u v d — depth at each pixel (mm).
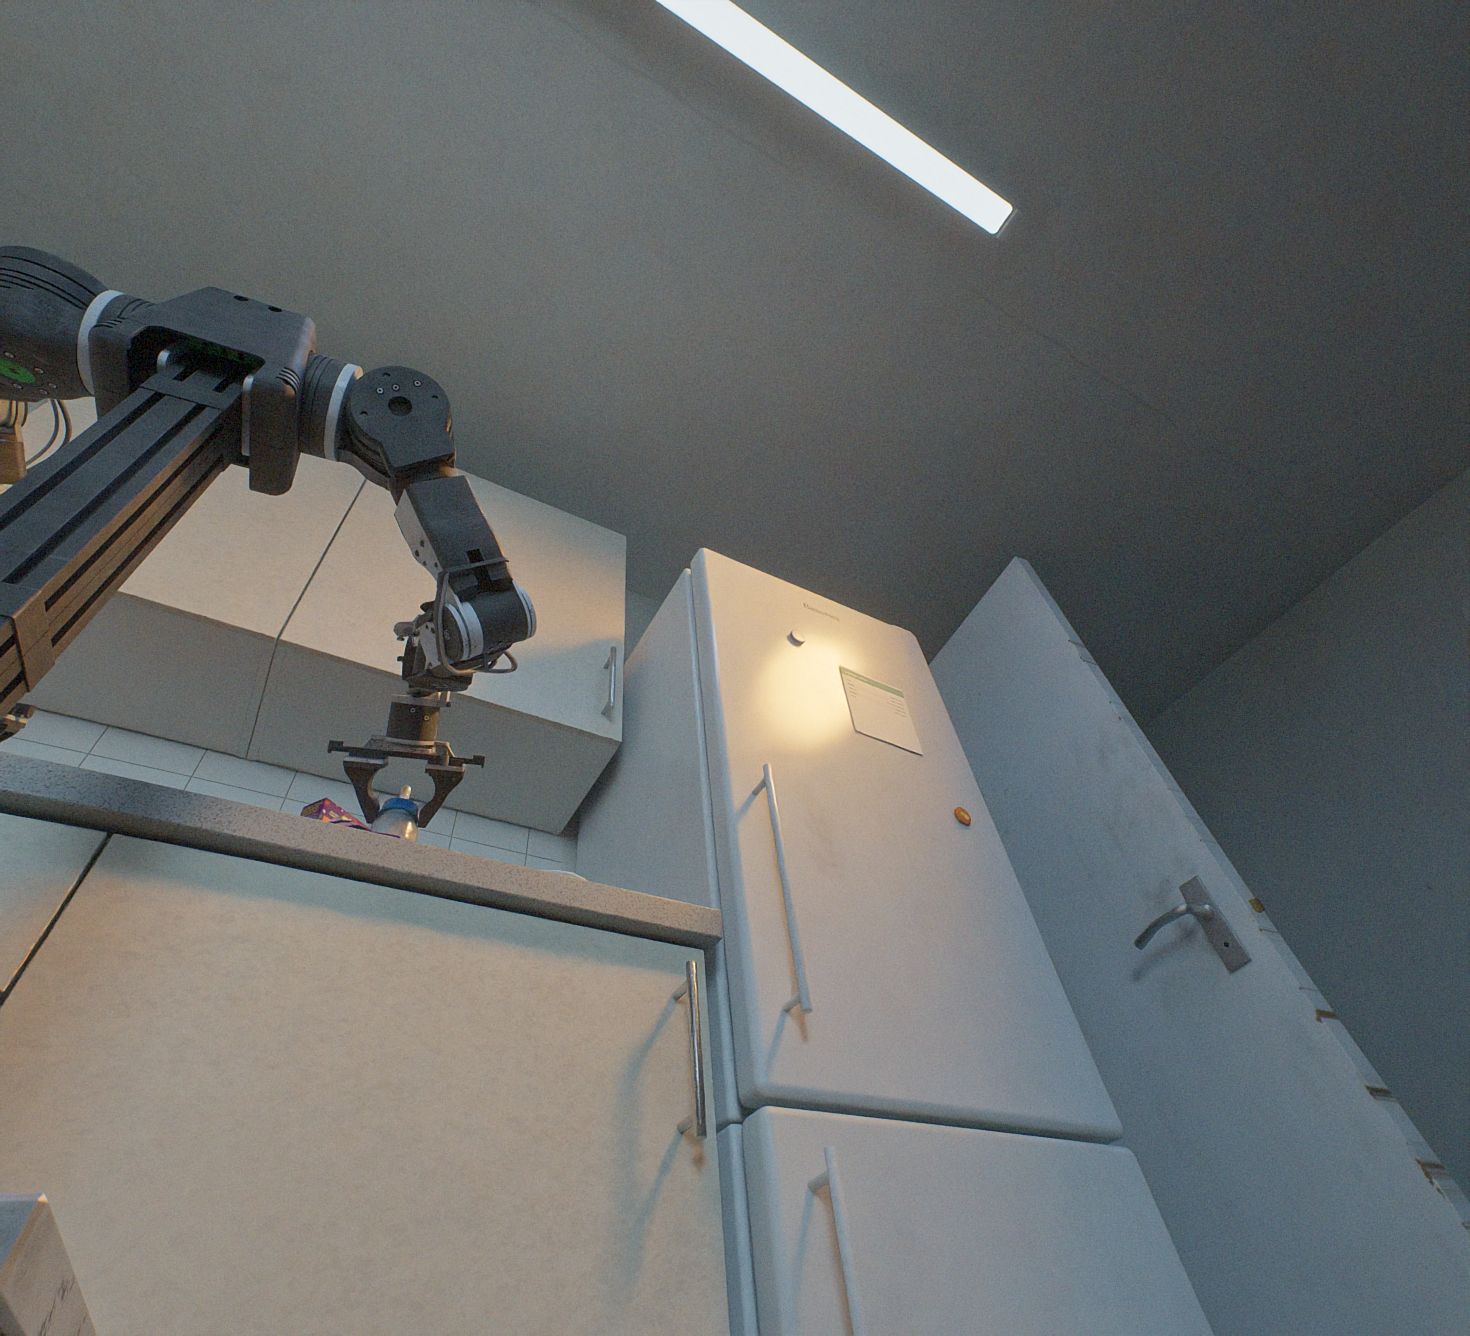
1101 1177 904
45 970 591
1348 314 2027
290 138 1583
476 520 752
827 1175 706
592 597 1716
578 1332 594
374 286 1776
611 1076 743
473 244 1739
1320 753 2462
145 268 1712
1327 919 2298
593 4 1490
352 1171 595
